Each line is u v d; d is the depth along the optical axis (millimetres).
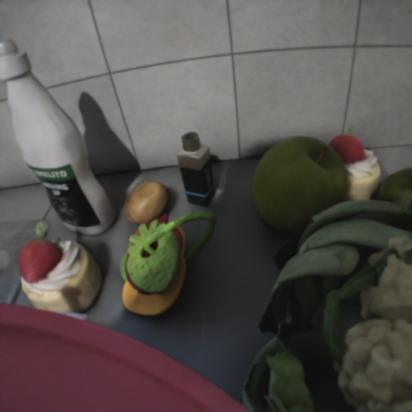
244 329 222
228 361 204
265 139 383
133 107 353
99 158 406
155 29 287
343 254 105
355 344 82
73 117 360
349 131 318
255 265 268
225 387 189
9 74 207
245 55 307
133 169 420
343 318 135
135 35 291
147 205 302
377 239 109
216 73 322
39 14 269
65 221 323
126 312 248
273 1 265
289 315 113
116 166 416
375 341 80
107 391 53
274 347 141
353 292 94
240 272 265
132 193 310
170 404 54
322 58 304
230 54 306
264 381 128
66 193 286
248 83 330
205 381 57
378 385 70
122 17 277
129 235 322
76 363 56
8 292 273
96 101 346
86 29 284
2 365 51
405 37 278
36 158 255
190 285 262
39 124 233
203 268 274
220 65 316
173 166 426
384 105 339
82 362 57
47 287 224
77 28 283
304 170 225
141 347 60
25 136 243
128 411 51
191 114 360
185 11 274
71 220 314
